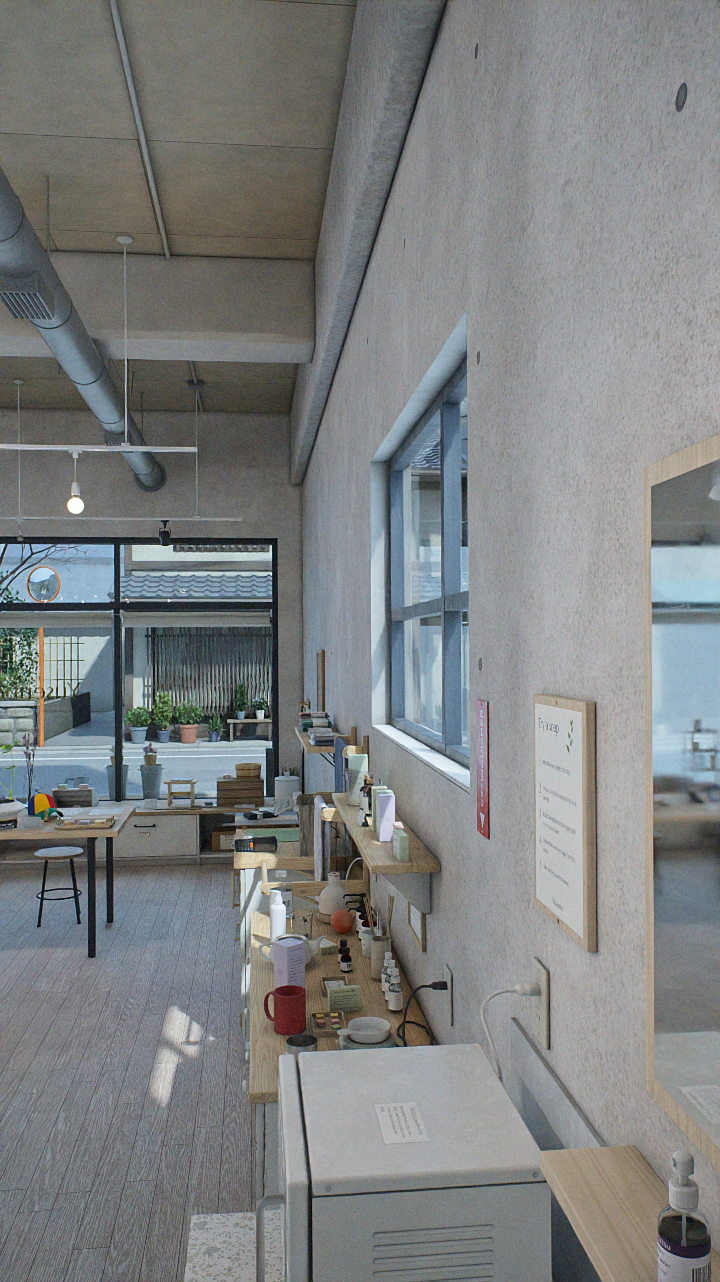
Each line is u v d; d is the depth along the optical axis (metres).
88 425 8.357
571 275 1.339
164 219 4.655
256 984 2.768
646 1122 1.101
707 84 0.938
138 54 3.359
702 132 0.949
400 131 2.690
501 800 1.737
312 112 3.731
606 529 1.213
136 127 3.830
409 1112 1.349
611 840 1.203
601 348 1.227
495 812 1.780
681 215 0.997
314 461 6.855
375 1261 1.186
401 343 2.857
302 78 3.507
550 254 1.433
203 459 8.461
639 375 1.107
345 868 4.168
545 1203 1.211
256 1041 2.368
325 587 5.897
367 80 2.815
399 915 2.969
